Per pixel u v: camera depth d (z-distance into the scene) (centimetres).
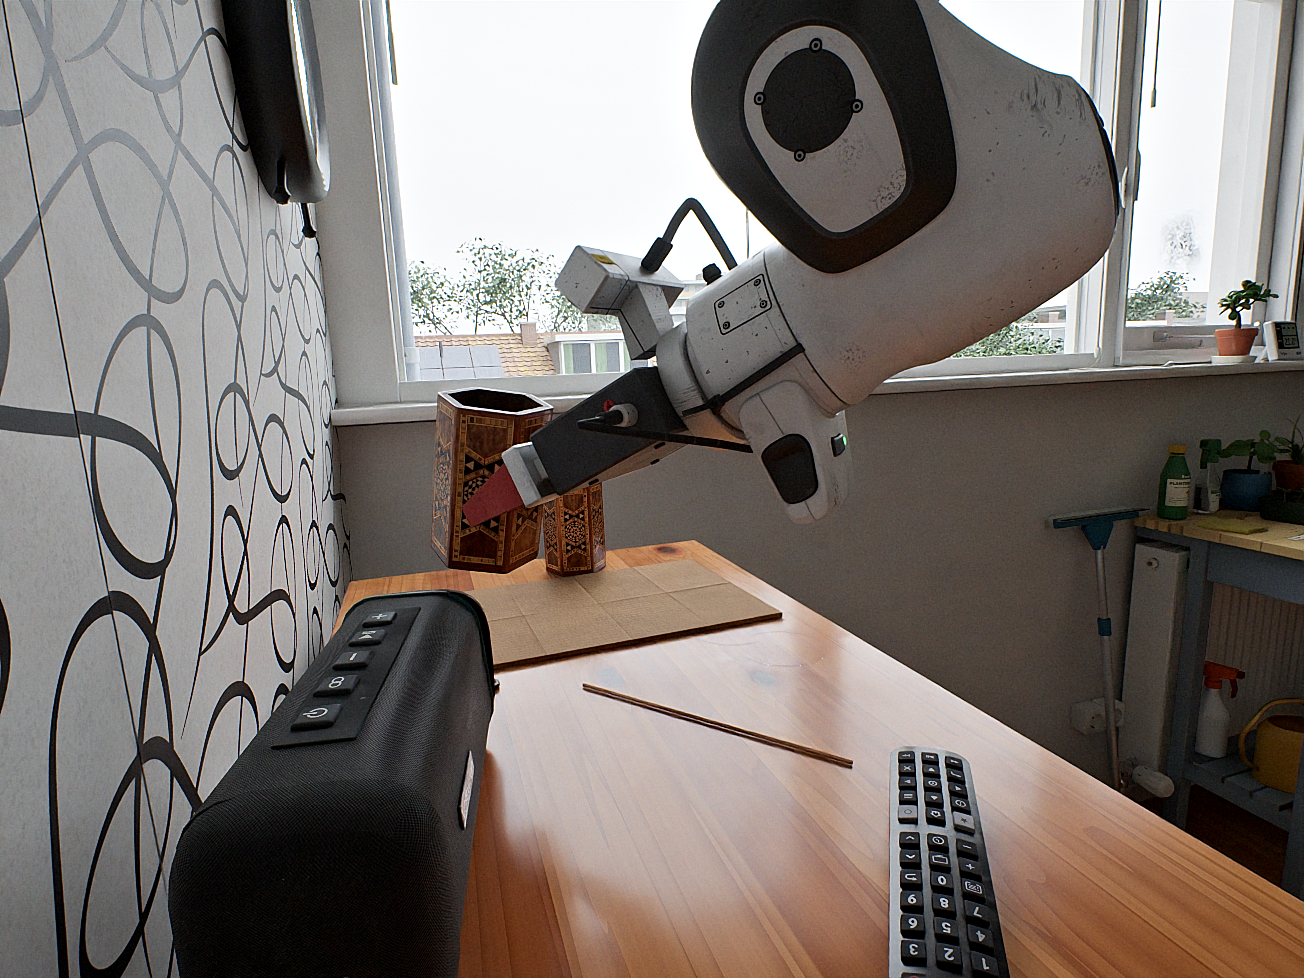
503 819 37.1
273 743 25.6
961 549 153.6
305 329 88.8
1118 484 165.2
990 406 149.8
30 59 27.0
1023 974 26.4
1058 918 28.9
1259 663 173.7
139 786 30.5
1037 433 155.0
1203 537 150.9
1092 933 28.1
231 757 43.3
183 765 35.6
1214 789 155.5
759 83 24.5
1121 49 151.8
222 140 55.7
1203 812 179.7
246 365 56.8
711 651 57.9
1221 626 166.8
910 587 150.9
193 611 39.3
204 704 39.5
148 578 33.6
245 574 50.6
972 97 24.8
